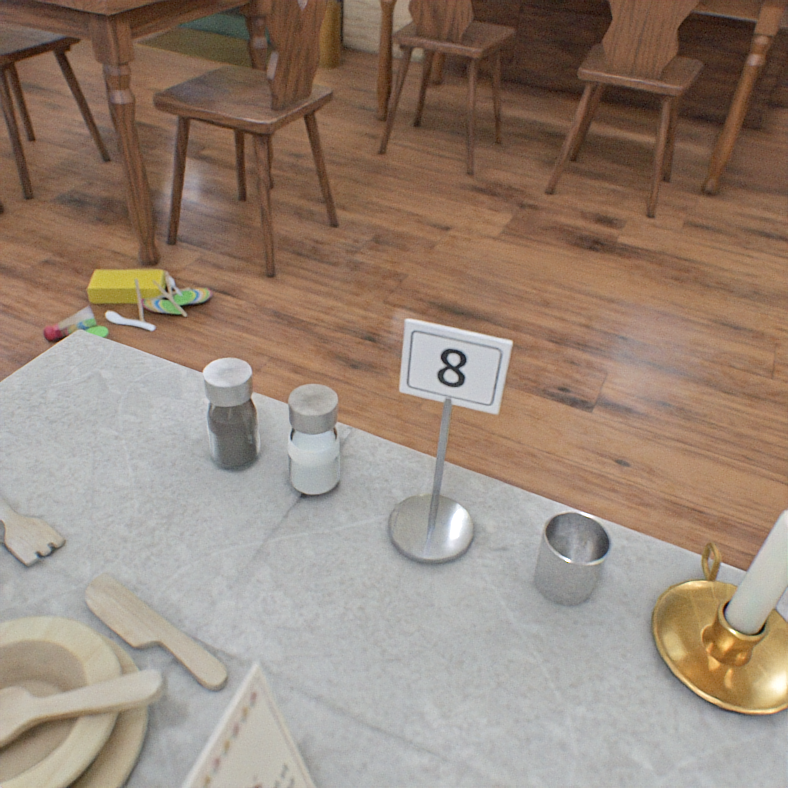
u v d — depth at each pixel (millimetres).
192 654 450
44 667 424
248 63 3885
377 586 504
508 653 471
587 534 506
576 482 1648
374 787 403
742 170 3136
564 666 466
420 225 2570
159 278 2111
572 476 1662
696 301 2282
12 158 2803
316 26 2036
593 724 438
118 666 412
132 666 436
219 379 532
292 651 463
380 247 2432
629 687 458
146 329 2002
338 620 482
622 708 447
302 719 430
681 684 461
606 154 3188
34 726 406
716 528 1567
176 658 451
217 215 2540
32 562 498
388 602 495
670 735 436
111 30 1815
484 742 426
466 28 2880
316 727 427
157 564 508
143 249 2226
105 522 533
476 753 421
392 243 2458
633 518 1575
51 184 2651
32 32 2497
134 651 457
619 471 1683
